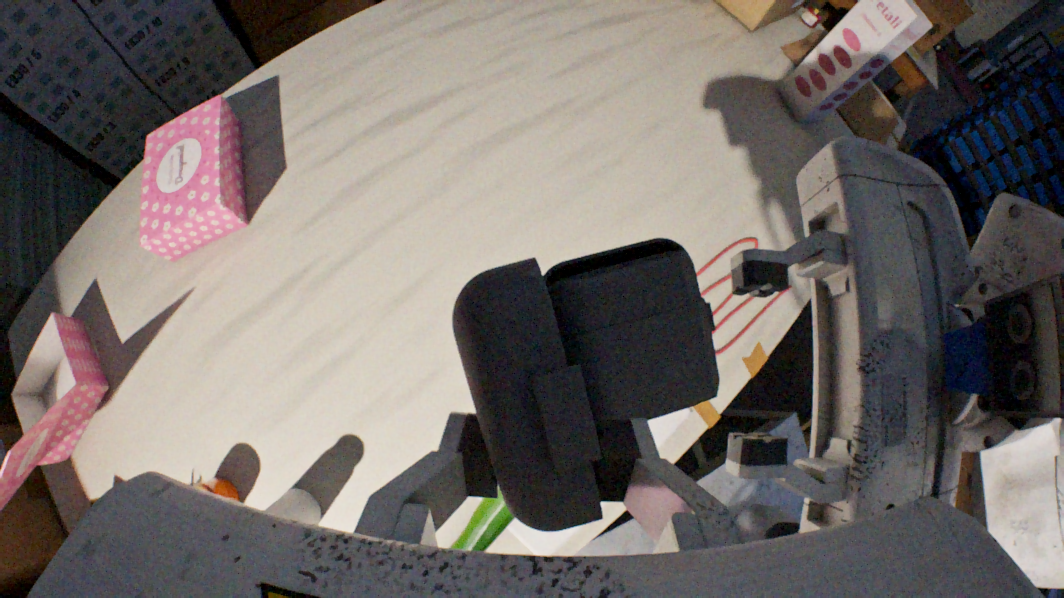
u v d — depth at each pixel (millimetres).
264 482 411
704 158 594
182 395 414
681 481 75
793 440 688
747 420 832
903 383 98
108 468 363
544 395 69
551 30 617
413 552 52
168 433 399
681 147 592
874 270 107
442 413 462
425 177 523
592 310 115
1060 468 59
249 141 502
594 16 643
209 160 407
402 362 468
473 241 512
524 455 73
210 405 419
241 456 413
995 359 67
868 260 108
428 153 531
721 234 566
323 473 426
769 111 653
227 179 427
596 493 73
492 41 594
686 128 603
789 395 1474
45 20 359
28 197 516
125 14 585
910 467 92
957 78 2971
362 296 478
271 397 436
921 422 95
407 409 457
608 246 535
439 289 493
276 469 417
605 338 116
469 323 73
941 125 2424
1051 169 754
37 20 336
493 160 541
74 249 417
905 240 108
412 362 470
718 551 51
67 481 334
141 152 1049
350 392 452
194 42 895
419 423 456
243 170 491
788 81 635
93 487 348
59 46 456
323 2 1157
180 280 445
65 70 528
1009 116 865
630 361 116
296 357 451
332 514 416
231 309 450
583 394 69
